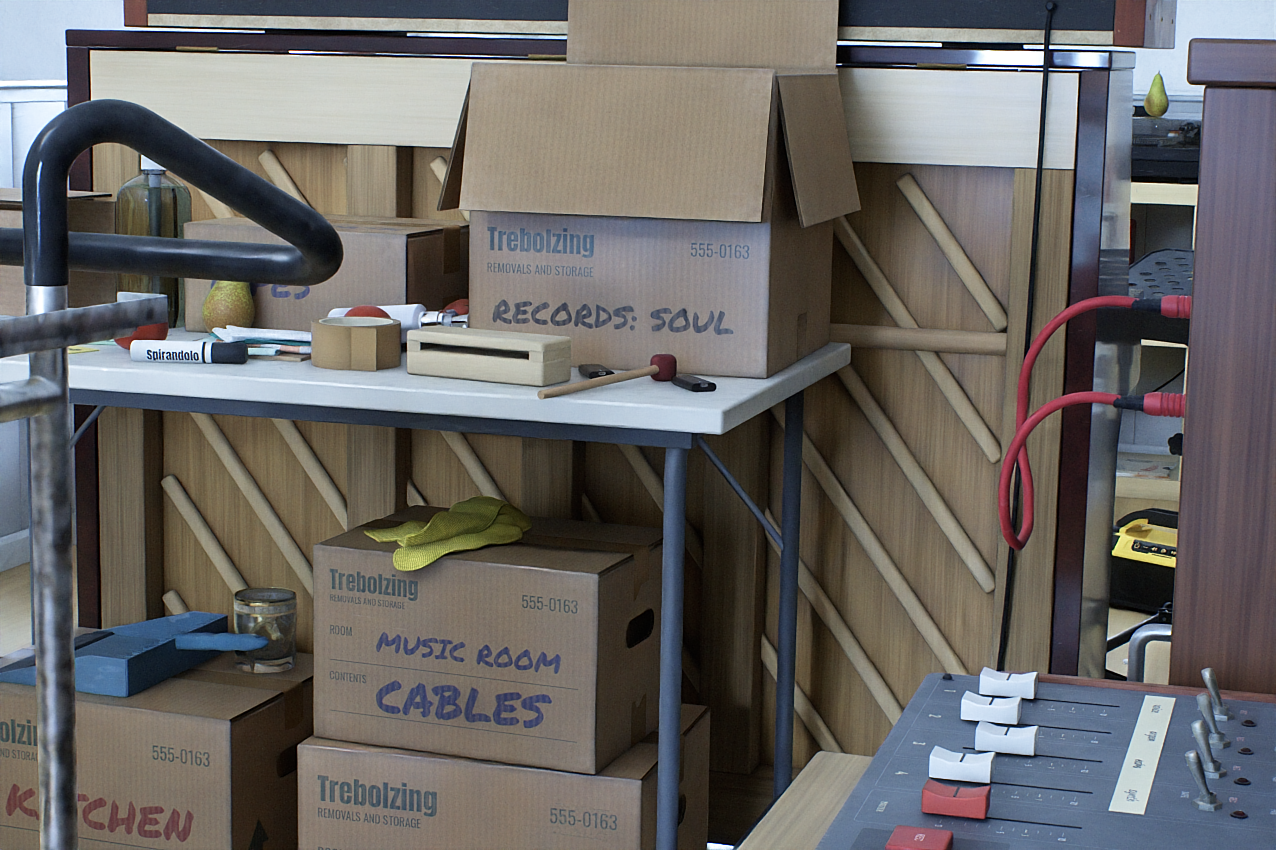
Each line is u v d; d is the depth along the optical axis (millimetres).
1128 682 1042
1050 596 2843
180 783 2745
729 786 3007
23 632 4254
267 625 2901
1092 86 2733
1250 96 1077
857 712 2999
